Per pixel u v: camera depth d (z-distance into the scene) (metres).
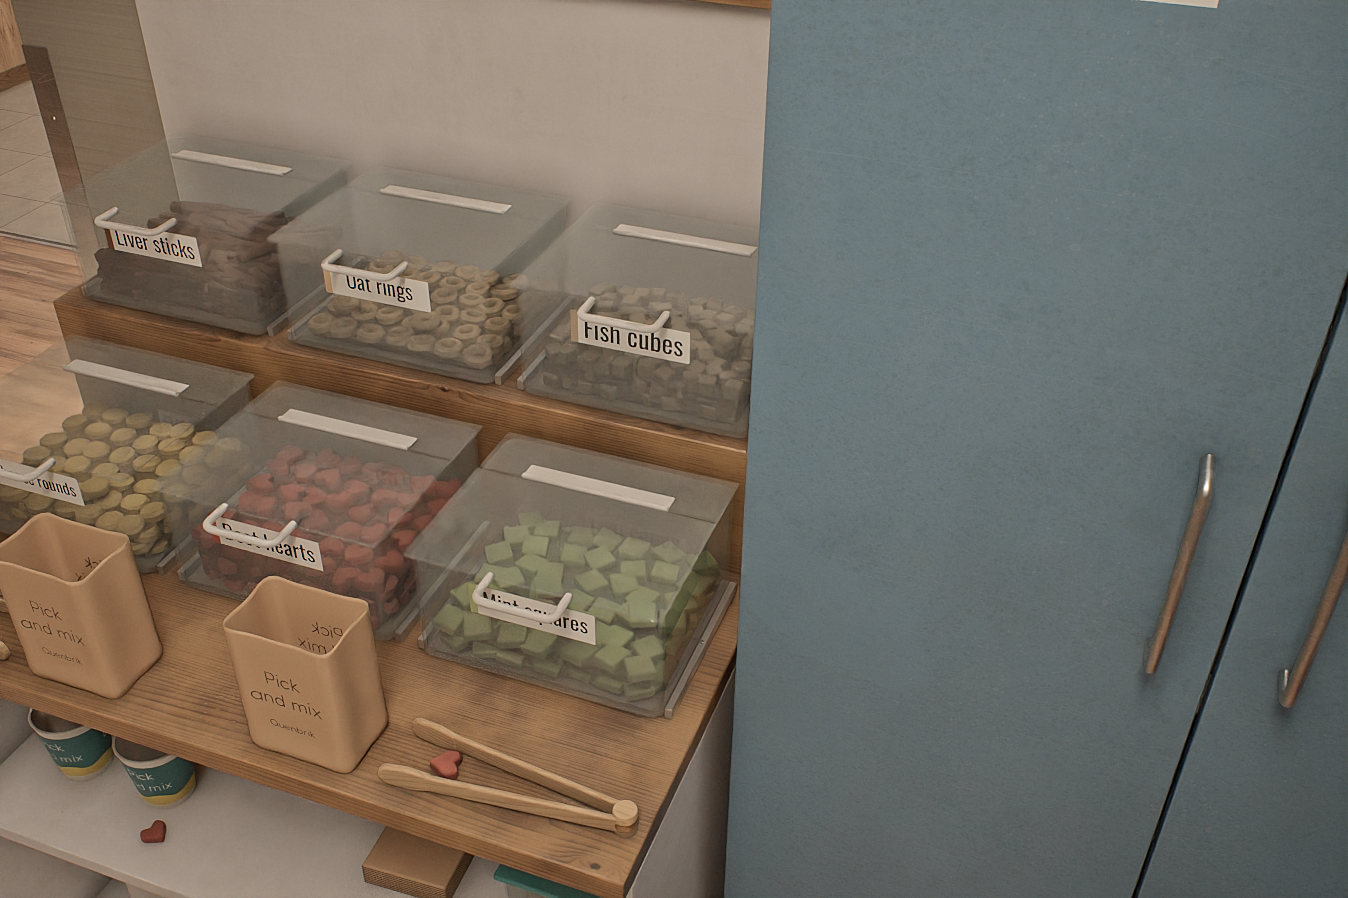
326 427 1.386
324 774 1.171
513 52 1.442
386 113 1.546
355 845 1.519
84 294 1.570
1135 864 1.173
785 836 1.326
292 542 1.272
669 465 1.356
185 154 1.590
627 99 1.423
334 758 1.159
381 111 1.547
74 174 1.817
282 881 1.477
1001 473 0.999
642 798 1.152
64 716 1.256
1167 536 0.977
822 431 1.037
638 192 1.482
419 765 1.181
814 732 1.228
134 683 1.262
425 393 1.425
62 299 1.565
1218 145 0.812
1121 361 0.913
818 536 1.097
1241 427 0.908
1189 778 1.096
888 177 0.901
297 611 1.182
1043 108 0.838
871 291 0.954
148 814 1.554
